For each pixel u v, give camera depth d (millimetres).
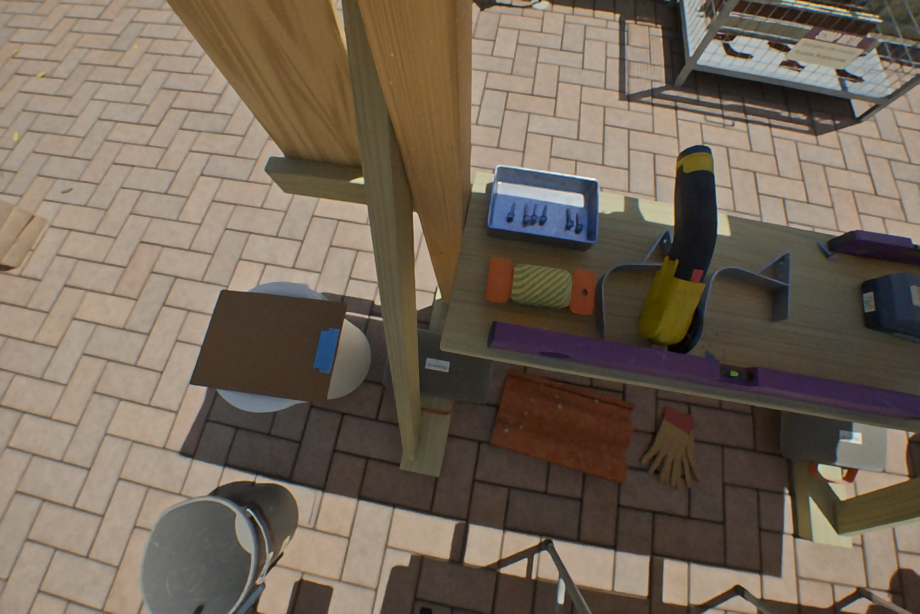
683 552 857
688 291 329
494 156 1260
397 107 269
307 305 701
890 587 823
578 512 890
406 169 351
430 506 897
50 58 1461
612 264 442
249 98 415
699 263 319
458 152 311
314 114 426
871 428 836
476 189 478
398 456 934
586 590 831
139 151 1277
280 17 304
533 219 449
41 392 981
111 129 1318
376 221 361
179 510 691
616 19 1529
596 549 861
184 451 933
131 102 1364
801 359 402
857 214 1193
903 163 1274
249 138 1293
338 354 735
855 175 1252
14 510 877
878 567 838
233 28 322
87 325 1050
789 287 406
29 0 1615
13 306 1073
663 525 878
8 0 1621
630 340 410
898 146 1302
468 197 461
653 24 1519
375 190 334
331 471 921
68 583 825
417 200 409
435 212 430
